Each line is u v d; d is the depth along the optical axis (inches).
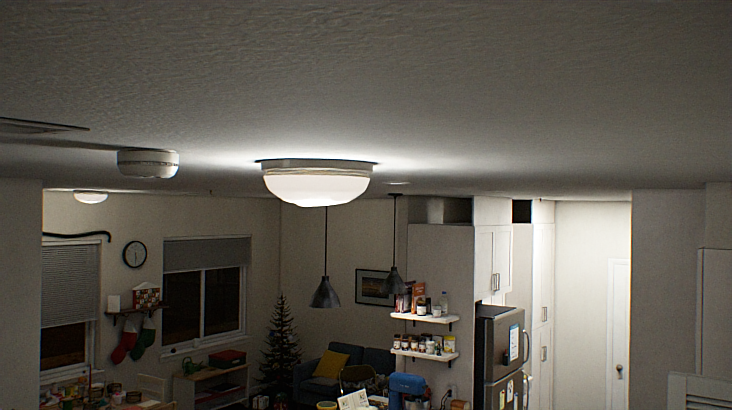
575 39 17.09
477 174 83.47
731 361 92.44
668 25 15.67
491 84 23.41
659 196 125.60
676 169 67.55
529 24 15.78
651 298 126.18
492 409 200.53
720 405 85.55
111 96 27.40
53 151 57.37
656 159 55.25
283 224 358.46
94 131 40.86
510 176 87.07
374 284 323.91
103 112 32.26
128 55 19.78
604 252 262.70
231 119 34.09
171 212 295.07
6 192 120.57
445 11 14.85
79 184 157.92
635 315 127.78
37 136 44.54
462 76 22.08
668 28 15.92
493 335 200.58
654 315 125.84
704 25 15.62
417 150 50.46
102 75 22.94
